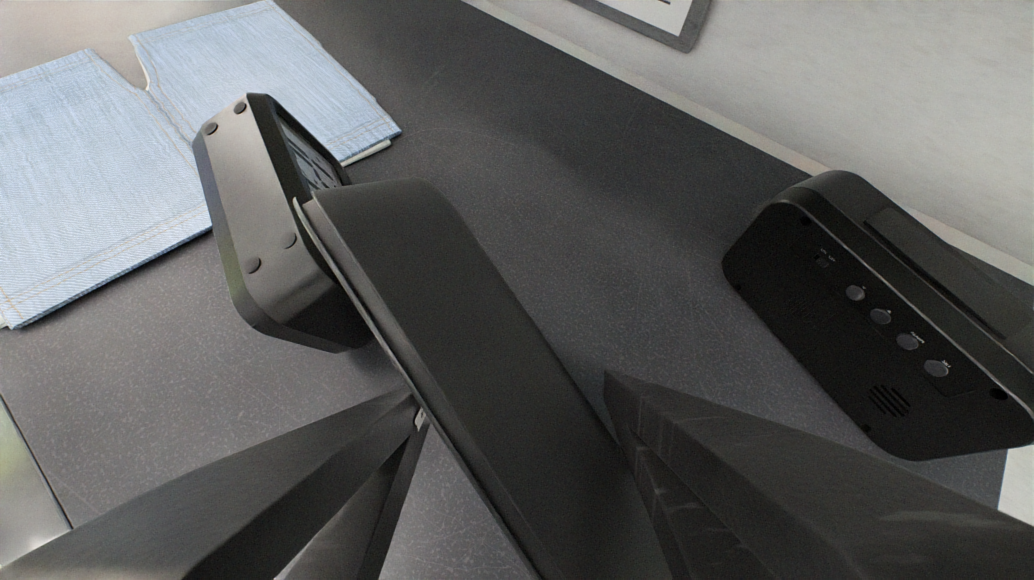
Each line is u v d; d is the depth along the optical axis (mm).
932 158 255
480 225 262
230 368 207
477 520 176
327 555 73
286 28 364
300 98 313
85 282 222
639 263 252
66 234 238
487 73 350
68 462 181
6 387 197
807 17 251
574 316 231
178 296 226
